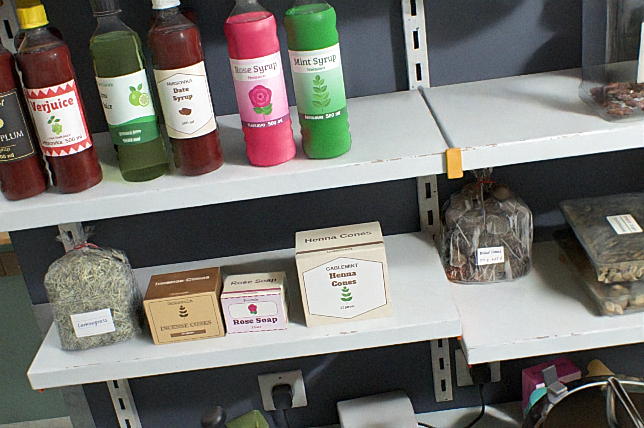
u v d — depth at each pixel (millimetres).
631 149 1274
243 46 905
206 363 1065
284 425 1496
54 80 915
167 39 897
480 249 1175
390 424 1299
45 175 991
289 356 1065
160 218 1299
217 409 1210
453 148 939
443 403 1485
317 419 1492
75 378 1069
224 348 1058
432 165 951
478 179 1188
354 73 1204
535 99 1073
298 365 1436
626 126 940
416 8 1140
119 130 948
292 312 1117
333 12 909
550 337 1067
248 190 957
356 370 1445
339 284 1048
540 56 1202
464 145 952
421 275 1163
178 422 1484
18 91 941
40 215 962
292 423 1494
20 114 945
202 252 1329
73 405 1456
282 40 1179
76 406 1457
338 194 1291
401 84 1214
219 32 1171
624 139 944
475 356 1075
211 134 962
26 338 2866
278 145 960
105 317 1075
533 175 1288
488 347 1069
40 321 1375
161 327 1072
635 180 1298
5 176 964
